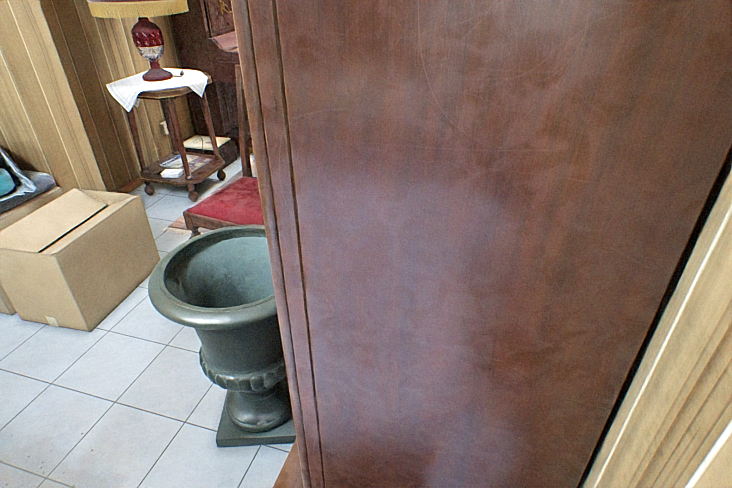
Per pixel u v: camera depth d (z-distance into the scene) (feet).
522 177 1.085
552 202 1.096
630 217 1.061
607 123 0.970
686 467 0.942
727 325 0.874
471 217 1.180
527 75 0.966
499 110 1.020
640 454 1.178
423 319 1.413
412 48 1.004
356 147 1.170
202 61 11.086
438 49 0.989
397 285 1.372
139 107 10.323
